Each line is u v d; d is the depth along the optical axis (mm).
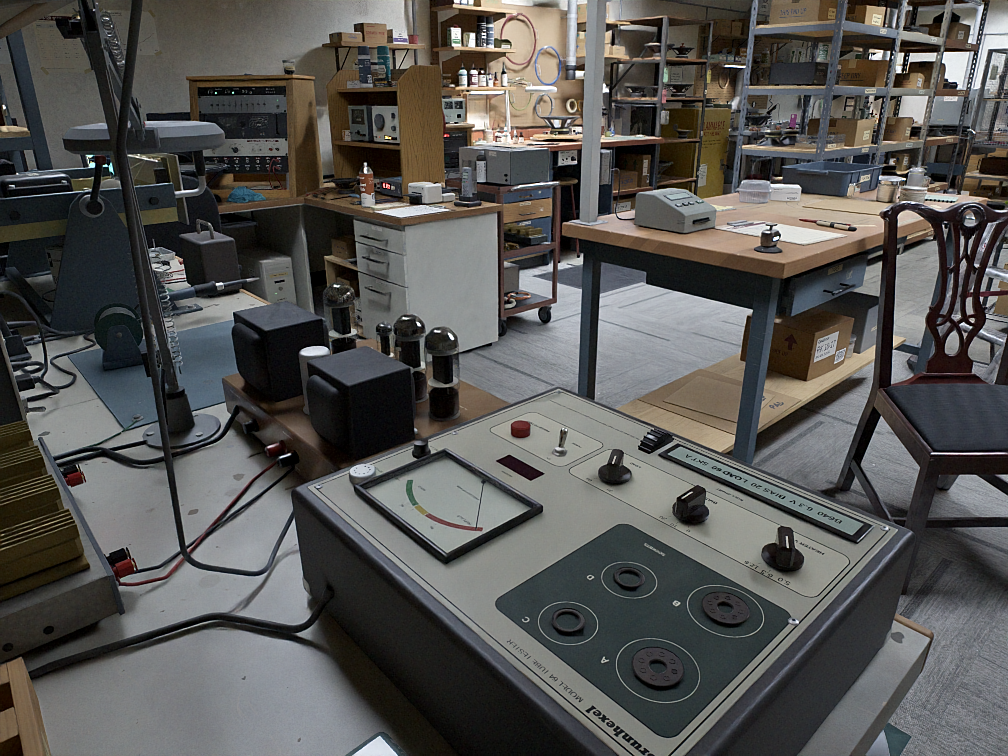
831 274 1964
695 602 398
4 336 1046
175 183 1294
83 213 1132
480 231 3298
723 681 344
